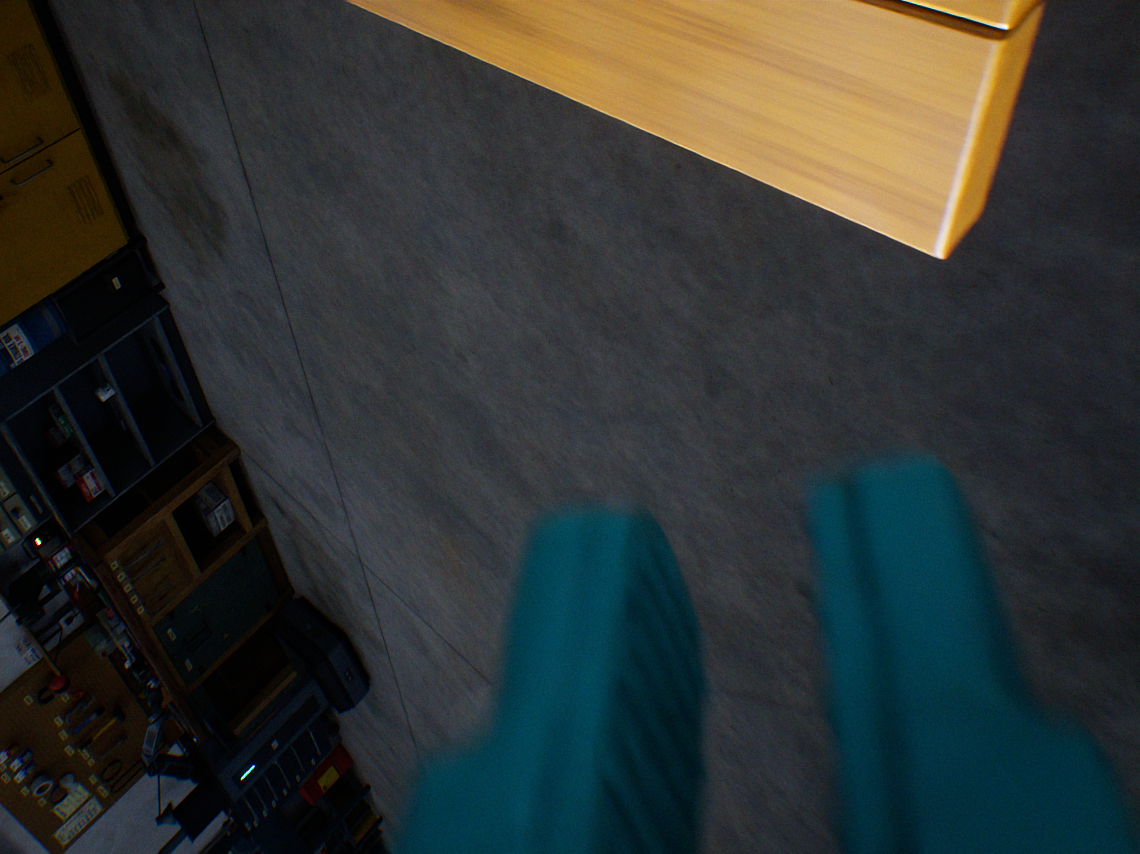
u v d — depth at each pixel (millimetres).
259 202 3337
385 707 6145
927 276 1520
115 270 4565
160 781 7182
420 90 2272
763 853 3104
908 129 352
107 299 4941
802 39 365
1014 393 1515
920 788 56
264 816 7356
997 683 62
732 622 2498
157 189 4071
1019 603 1738
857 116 365
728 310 1894
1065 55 1204
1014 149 1313
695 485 2295
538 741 70
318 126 2735
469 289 2592
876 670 65
